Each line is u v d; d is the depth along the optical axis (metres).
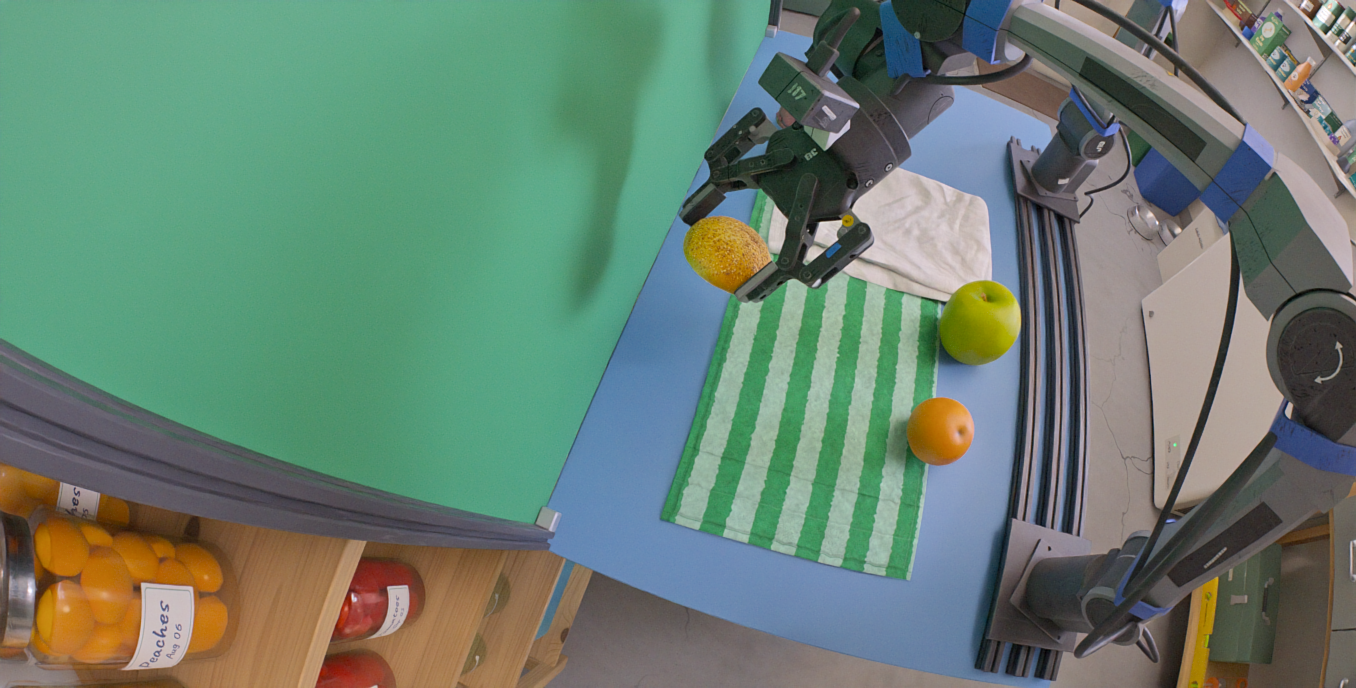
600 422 0.481
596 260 0.382
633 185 0.405
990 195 0.603
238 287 0.102
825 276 0.319
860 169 0.280
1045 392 0.477
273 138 0.098
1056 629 0.342
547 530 0.419
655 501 0.448
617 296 0.466
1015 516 0.406
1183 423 1.082
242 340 0.108
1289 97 0.720
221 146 0.083
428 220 0.180
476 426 0.274
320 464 0.153
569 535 0.435
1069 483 0.425
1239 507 0.139
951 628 0.382
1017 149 0.613
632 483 0.455
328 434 0.155
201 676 0.190
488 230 0.225
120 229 0.061
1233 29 0.962
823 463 0.456
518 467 0.354
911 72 0.247
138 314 0.072
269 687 0.196
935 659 0.370
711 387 0.491
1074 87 0.401
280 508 0.118
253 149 0.093
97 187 0.052
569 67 0.237
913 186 0.577
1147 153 1.731
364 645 0.443
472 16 0.153
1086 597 0.267
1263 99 0.989
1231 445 0.836
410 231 0.171
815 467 0.454
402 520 0.195
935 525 0.426
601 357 0.479
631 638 1.116
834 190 0.298
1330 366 0.074
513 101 0.204
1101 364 1.380
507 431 0.318
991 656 0.348
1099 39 0.143
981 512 0.427
